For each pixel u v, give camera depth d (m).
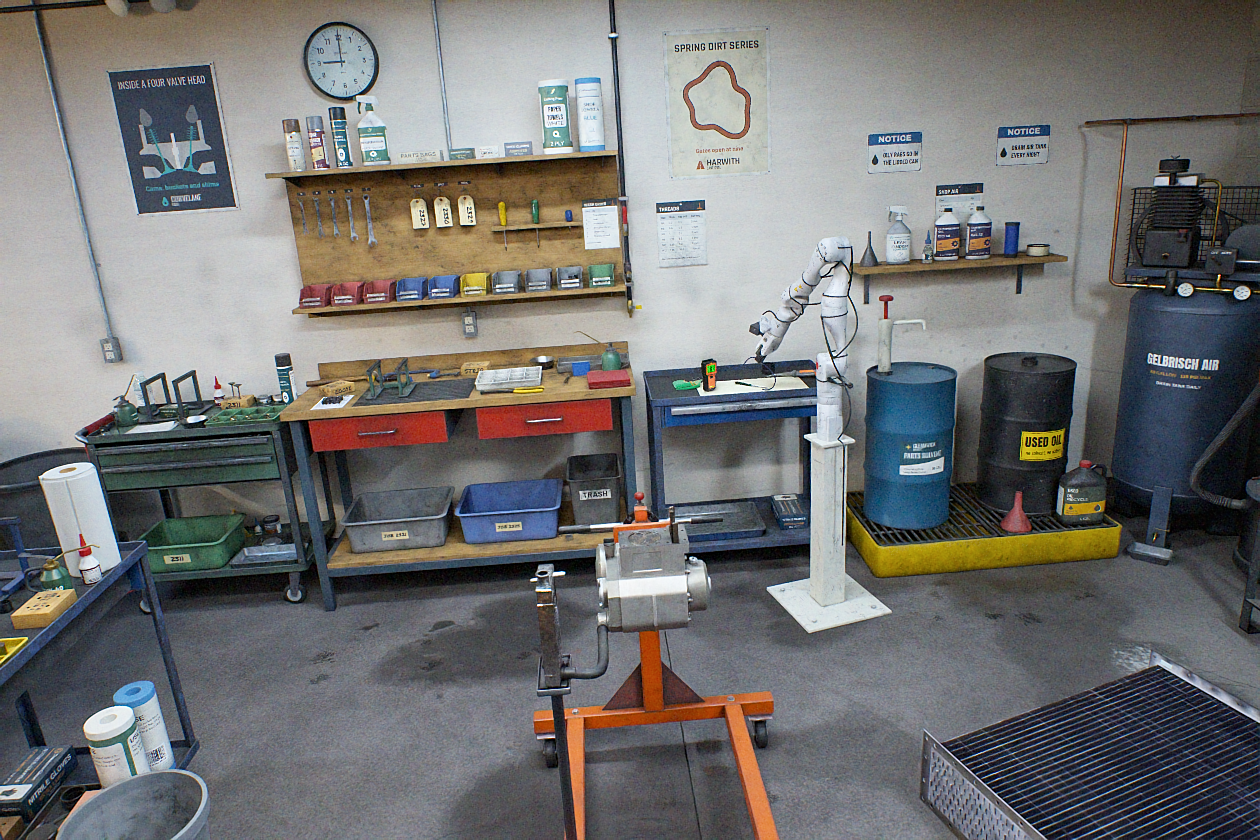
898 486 3.584
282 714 2.878
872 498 3.703
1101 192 3.733
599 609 3.433
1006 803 2.031
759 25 3.455
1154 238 3.447
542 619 1.750
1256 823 1.913
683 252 3.708
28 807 2.256
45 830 1.904
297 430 3.304
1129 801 2.010
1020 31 3.514
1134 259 3.833
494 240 3.609
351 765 2.607
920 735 2.580
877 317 3.849
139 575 2.309
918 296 3.830
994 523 3.662
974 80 3.563
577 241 3.629
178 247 3.591
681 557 2.012
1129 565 3.497
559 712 1.876
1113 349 3.957
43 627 1.942
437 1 3.363
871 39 3.493
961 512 3.757
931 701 2.734
